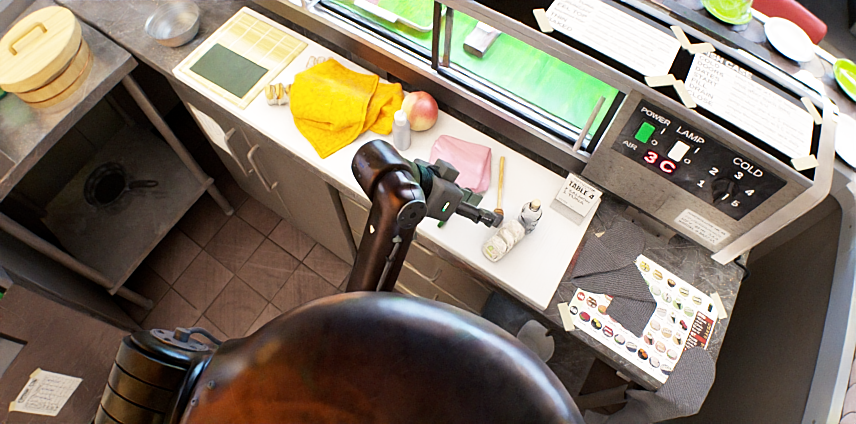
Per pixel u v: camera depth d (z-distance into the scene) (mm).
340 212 1312
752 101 625
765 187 617
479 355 347
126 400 366
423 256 1197
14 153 1010
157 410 371
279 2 1036
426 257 1188
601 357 813
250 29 1105
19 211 1601
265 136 1002
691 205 748
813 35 1428
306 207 1451
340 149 952
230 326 1756
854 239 803
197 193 1701
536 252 852
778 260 1104
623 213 915
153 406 369
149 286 1822
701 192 705
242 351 357
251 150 1228
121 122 1861
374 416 323
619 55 657
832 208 943
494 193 907
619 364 787
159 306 1786
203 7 1189
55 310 1112
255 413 323
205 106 1261
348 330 354
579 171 868
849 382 668
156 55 1110
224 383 339
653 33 681
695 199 732
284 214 1756
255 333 373
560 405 338
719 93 629
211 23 1159
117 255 1583
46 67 977
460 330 360
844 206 886
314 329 356
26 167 1021
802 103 627
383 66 990
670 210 790
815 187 570
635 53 660
